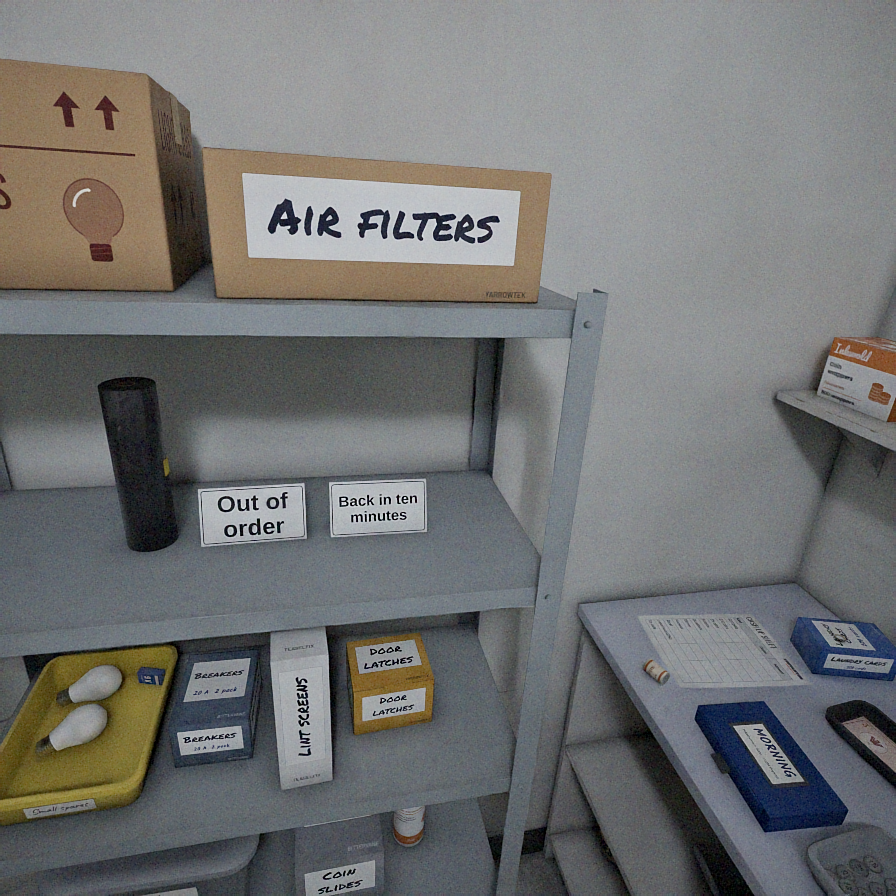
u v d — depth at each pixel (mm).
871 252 1169
